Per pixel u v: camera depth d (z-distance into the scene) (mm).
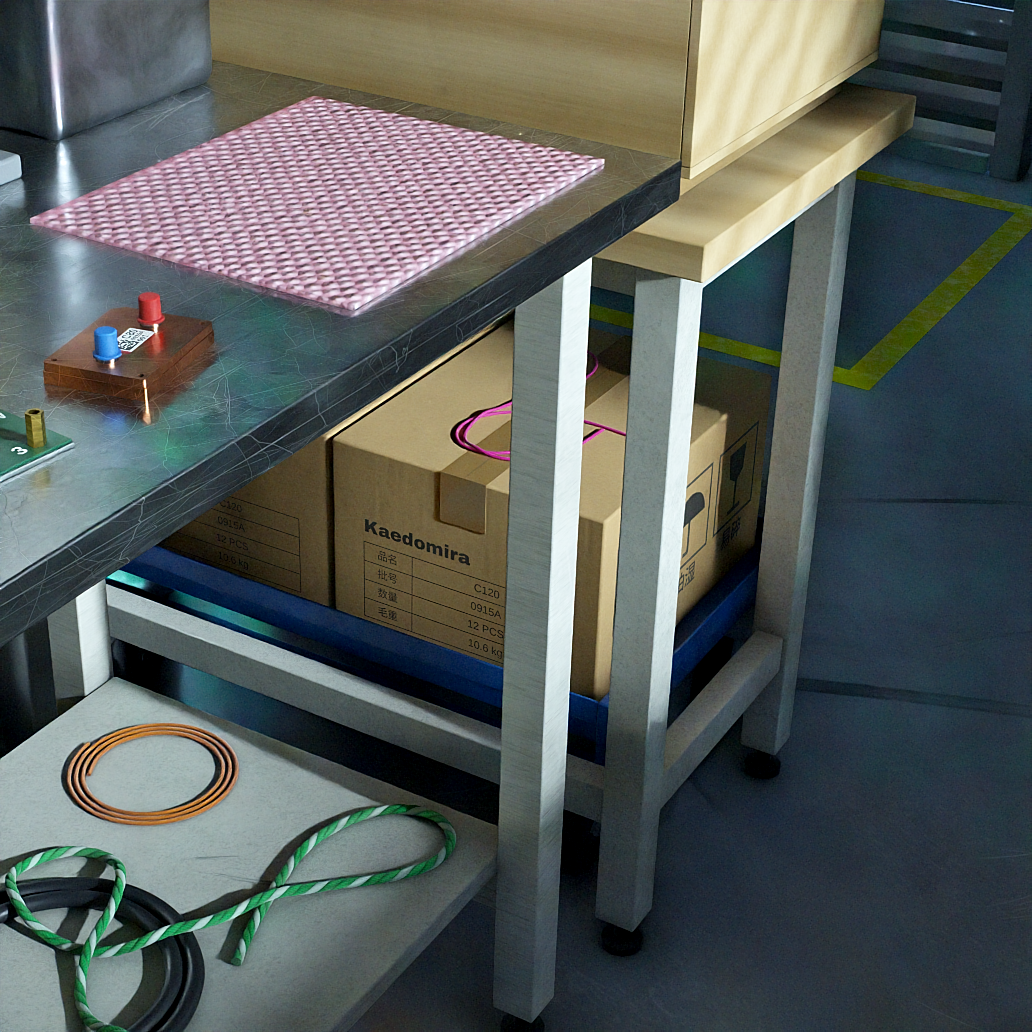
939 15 3666
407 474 1819
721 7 1415
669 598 1651
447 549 1832
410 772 2064
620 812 1750
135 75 1396
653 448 1567
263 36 1592
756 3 1468
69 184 1276
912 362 2991
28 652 1868
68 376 1014
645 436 1567
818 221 1768
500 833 1621
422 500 1823
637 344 1534
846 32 1651
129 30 1377
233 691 2182
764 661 1945
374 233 1208
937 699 2211
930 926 1878
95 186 1274
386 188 1277
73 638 1797
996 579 2442
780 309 3150
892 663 2271
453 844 1638
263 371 1042
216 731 1777
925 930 1873
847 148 1642
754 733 2050
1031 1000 1794
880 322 3118
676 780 1811
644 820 1749
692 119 1428
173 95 1443
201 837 1647
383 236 1213
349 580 1914
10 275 1143
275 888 1570
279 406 1007
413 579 1870
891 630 2333
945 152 3753
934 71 3718
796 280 1804
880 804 2041
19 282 1135
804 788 2061
